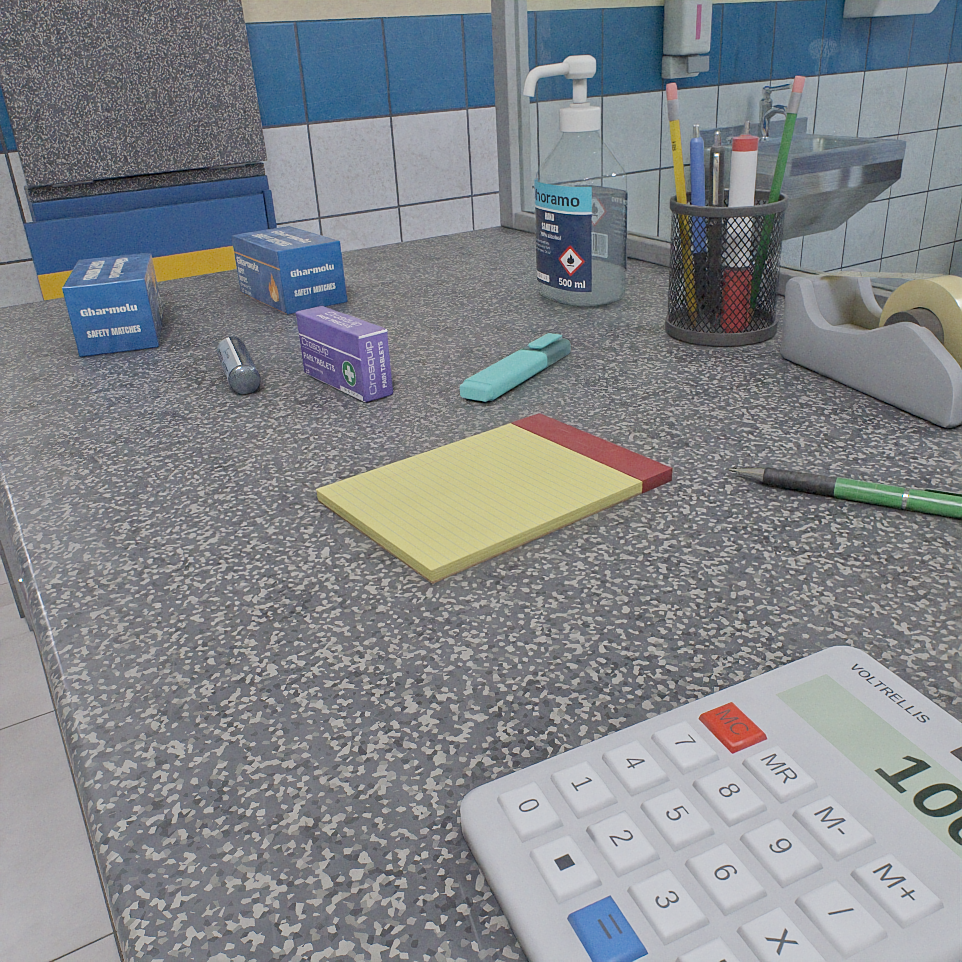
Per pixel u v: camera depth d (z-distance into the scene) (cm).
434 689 32.6
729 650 33.8
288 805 28.0
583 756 27.2
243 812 27.8
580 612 36.5
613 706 31.3
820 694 28.5
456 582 38.9
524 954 23.0
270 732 31.0
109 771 29.7
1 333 79.1
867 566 38.4
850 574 38.0
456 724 30.9
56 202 173.6
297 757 29.9
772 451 49.3
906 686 28.5
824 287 60.2
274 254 78.2
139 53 171.6
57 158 169.8
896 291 54.4
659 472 46.0
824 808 24.3
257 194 188.4
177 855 26.4
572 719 30.8
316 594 38.6
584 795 25.6
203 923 24.3
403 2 202.0
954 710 30.2
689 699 31.5
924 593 36.4
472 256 97.6
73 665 35.0
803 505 43.6
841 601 36.2
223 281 92.9
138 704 32.7
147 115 175.3
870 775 25.5
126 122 173.9
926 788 24.9
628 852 23.7
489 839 24.8
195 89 178.3
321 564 40.9
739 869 22.9
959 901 21.8
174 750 30.5
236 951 23.5
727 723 27.5
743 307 64.6
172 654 35.4
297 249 78.5
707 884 22.7
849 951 20.8
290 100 196.8
